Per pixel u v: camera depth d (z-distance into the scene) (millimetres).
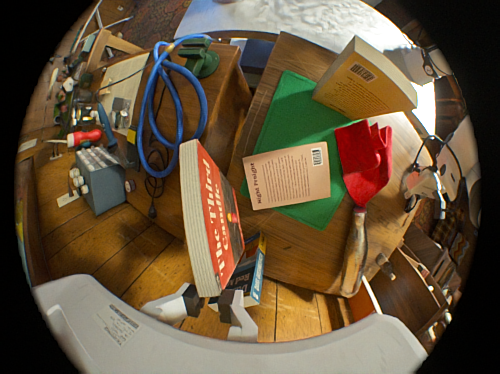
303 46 183
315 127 239
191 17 237
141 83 256
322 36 214
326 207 284
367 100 120
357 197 257
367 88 97
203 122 245
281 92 230
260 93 240
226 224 142
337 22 170
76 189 275
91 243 206
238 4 206
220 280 84
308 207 293
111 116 232
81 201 265
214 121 283
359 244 239
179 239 413
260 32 253
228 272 108
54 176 190
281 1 179
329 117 225
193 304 68
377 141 170
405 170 204
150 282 247
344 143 229
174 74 240
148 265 283
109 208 323
